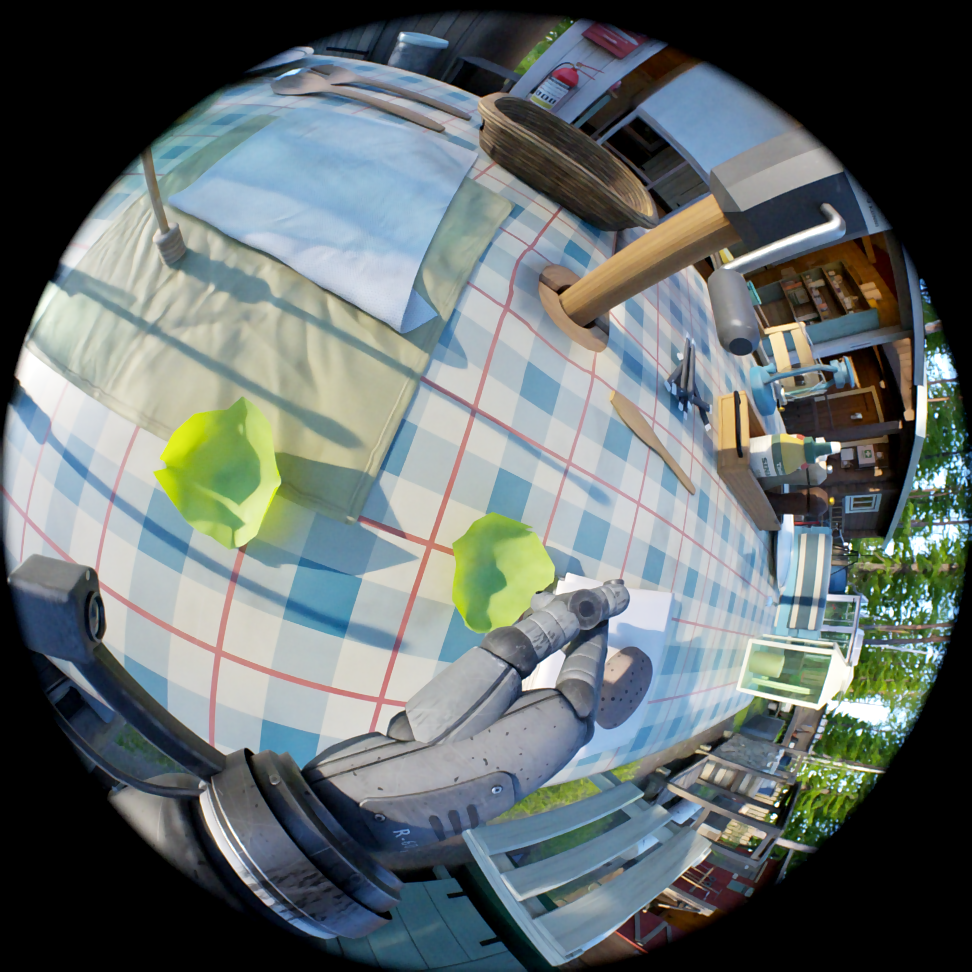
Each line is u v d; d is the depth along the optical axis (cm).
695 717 34.4
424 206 18.8
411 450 18.1
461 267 20.2
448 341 19.5
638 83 88.0
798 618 71.1
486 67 72.7
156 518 10.8
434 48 49.0
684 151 97.4
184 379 11.7
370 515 16.8
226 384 13.0
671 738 31.3
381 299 16.0
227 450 12.8
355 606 15.9
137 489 10.2
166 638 10.1
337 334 16.1
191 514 11.4
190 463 11.7
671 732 30.9
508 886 20.7
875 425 172.9
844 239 5.2
